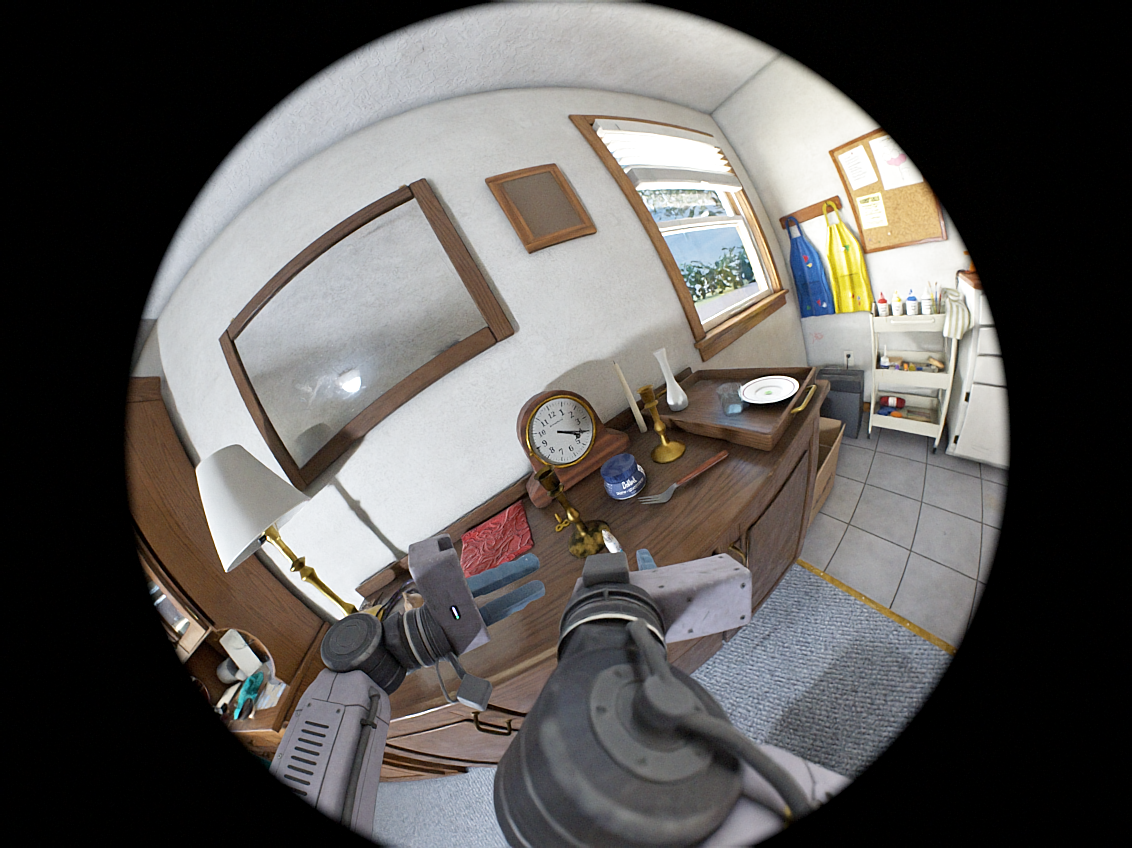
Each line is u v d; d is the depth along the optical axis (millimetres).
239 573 295
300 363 391
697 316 752
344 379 452
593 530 383
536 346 617
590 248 594
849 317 762
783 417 317
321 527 496
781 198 678
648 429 636
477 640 186
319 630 462
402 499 579
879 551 431
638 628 72
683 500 358
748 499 284
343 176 285
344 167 273
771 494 346
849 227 472
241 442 348
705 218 741
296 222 275
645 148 539
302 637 386
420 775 333
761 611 622
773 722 287
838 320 838
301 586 482
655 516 363
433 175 389
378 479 545
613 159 512
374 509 553
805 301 966
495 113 358
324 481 484
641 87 391
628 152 518
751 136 511
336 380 444
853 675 232
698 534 288
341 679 88
